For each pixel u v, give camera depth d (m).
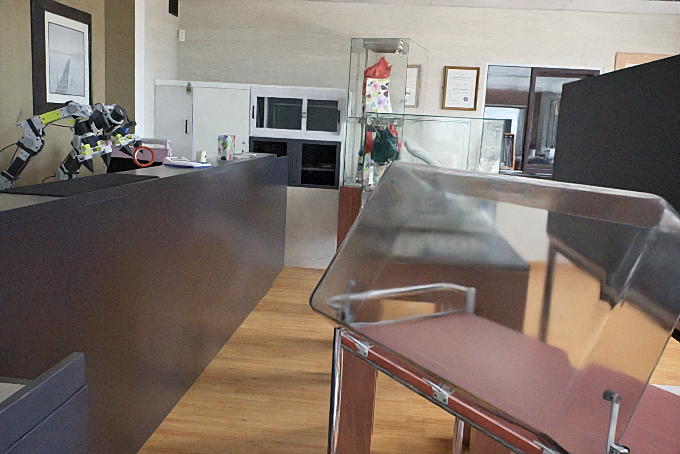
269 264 4.865
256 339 3.808
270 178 4.666
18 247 1.575
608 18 5.742
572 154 2.470
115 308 2.163
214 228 3.294
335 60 6.051
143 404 2.481
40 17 4.197
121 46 5.175
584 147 2.326
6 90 3.944
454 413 1.087
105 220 2.040
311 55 6.067
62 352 1.827
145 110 5.478
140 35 5.251
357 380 2.118
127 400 2.321
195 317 3.076
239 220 3.817
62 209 1.770
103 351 2.094
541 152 6.075
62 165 3.186
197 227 3.006
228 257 3.620
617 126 2.004
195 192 2.939
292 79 6.123
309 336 3.915
